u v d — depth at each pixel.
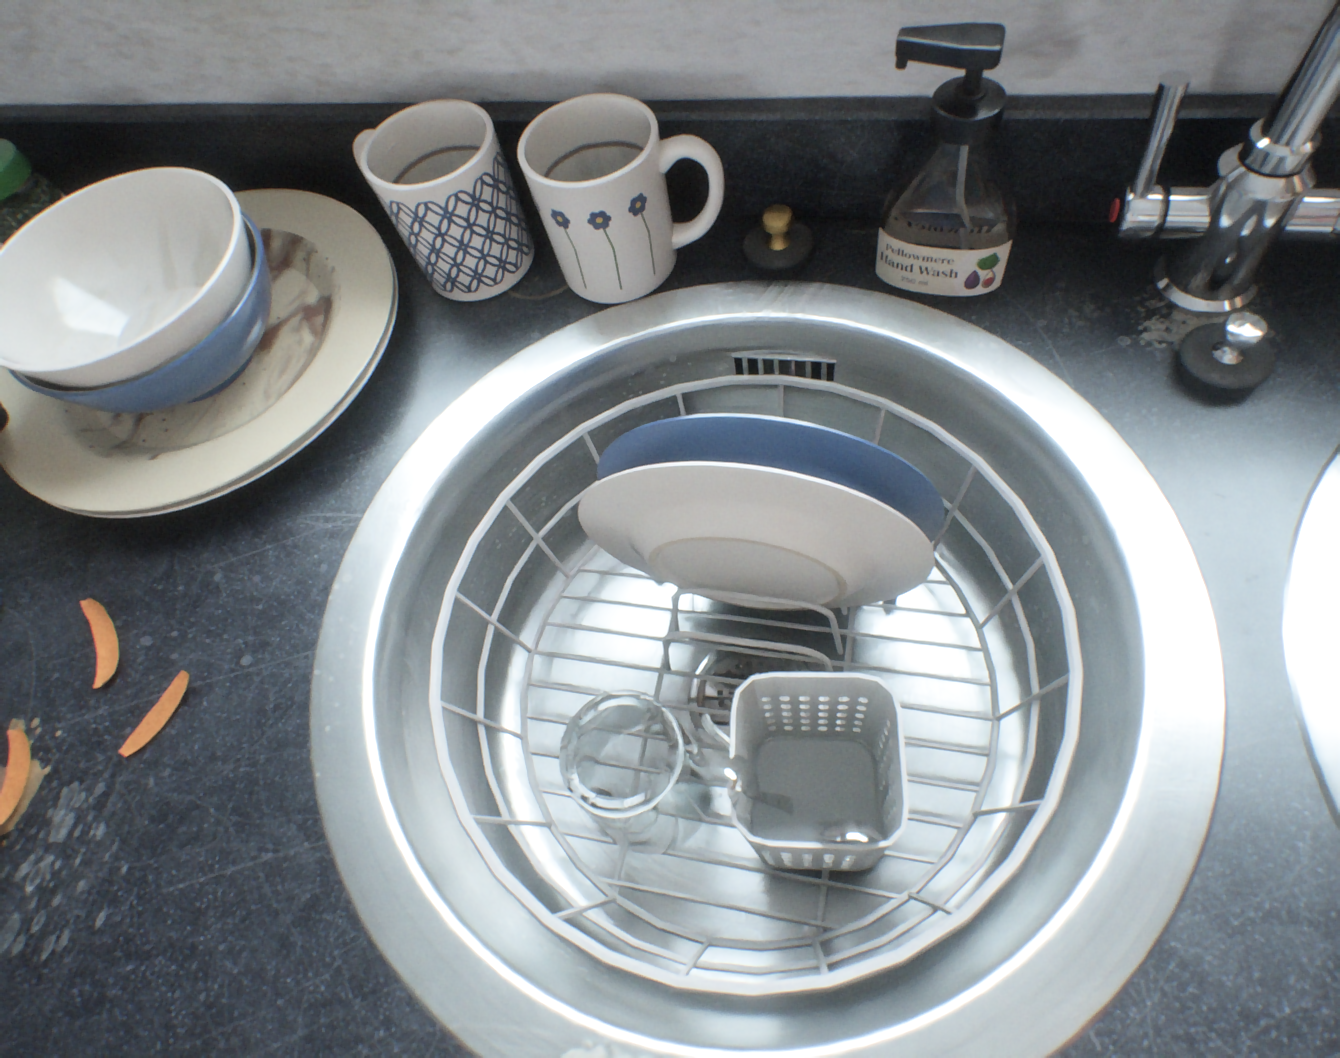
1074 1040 0.307
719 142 0.504
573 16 0.471
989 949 0.357
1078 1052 0.305
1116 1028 0.307
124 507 0.464
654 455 0.432
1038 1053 0.305
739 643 0.465
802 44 0.459
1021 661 0.532
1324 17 0.340
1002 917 0.398
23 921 0.385
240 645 0.442
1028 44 0.436
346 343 0.505
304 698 0.422
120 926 0.378
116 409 0.466
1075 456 0.426
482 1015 0.338
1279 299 0.458
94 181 0.644
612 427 0.563
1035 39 0.433
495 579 0.559
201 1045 0.348
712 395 0.564
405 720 0.443
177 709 0.429
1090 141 0.458
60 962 0.374
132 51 0.551
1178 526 0.399
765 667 0.556
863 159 0.495
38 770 0.422
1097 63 0.438
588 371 0.515
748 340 0.519
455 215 0.483
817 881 0.464
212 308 0.450
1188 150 0.452
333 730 0.409
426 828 0.406
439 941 0.354
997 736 0.489
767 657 0.560
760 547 0.418
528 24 0.480
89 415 0.522
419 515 0.469
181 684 0.430
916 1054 0.311
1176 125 0.441
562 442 0.518
